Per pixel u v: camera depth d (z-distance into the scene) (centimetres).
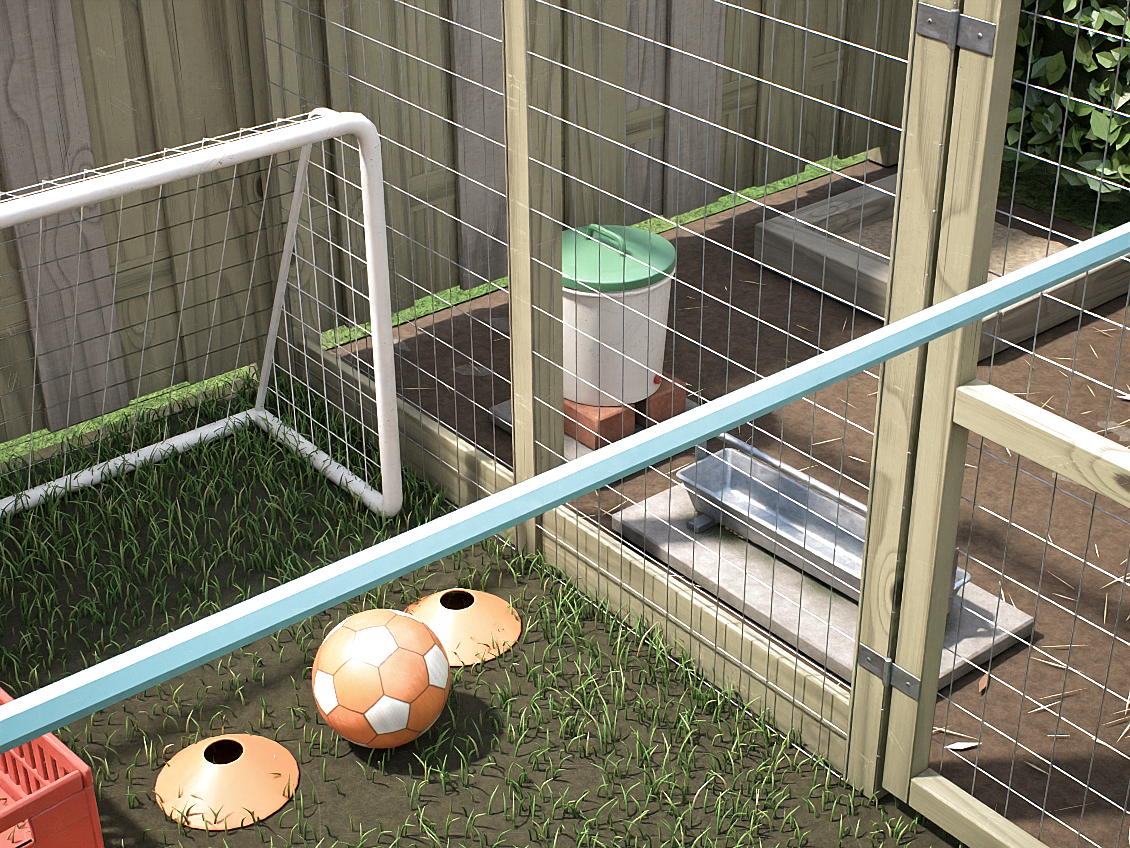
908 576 214.1
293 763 240.3
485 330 354.6
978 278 192.6
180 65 297.3
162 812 233.5
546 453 272.7
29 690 255.8
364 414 312.8
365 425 313.8
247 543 288.2
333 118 253.6
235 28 299.2
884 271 354.5
